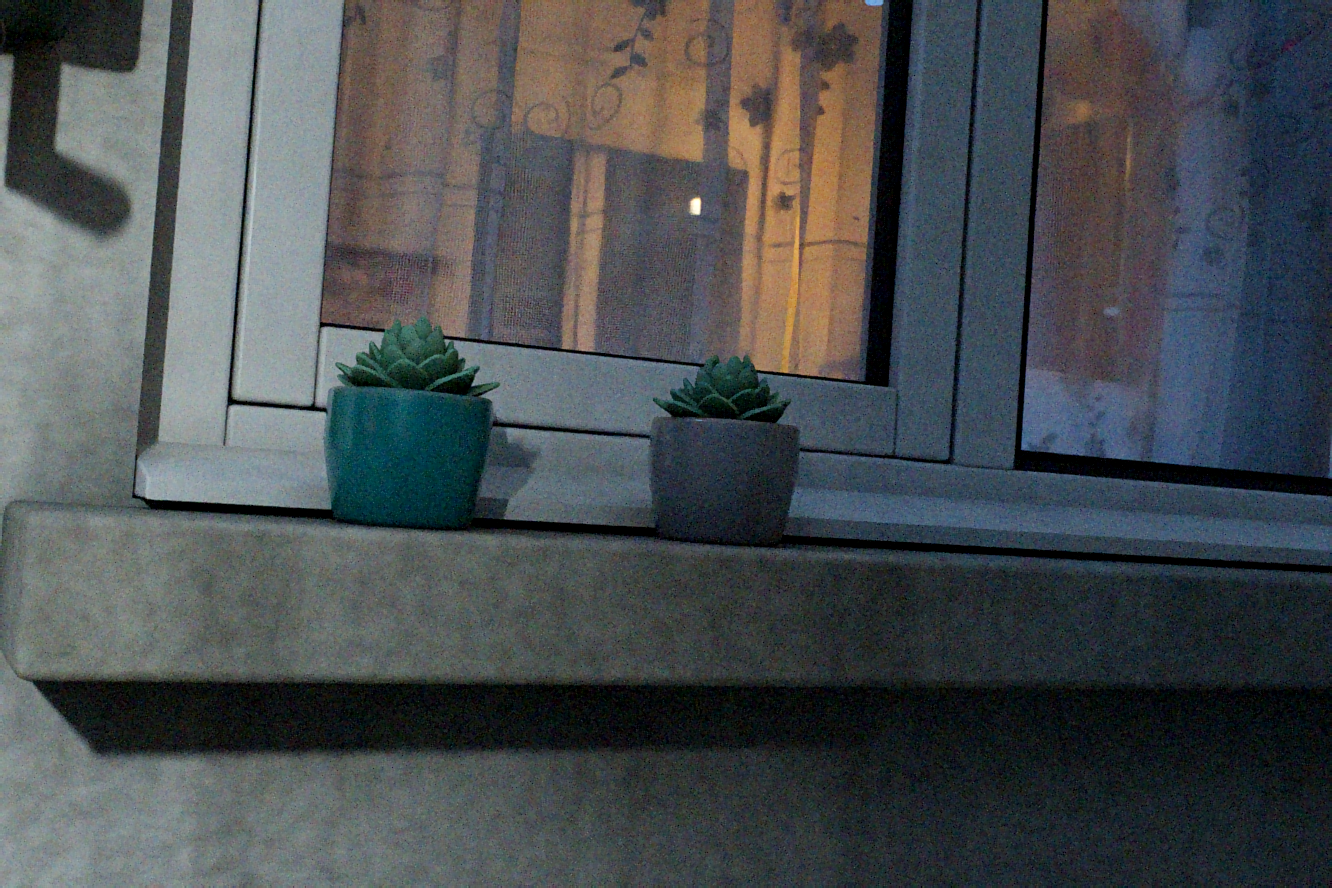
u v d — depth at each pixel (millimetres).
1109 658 925
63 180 792
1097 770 1090
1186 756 1126
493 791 893
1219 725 1140
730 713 961
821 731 990
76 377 795
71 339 794
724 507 839
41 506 722
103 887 800
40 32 766
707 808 954
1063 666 910
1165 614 945
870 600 851
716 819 957
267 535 708
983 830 1046
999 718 1052
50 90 789
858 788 1003
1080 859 1083
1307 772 1180
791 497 867
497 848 895
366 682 731
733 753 962
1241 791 1150
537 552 765
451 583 746
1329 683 1006
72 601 671
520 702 901
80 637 673
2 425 779
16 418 782
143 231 809
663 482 854
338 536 723
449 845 882
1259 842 1158
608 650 782
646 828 936
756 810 969
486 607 754
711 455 837
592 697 921
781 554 828
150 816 811
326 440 779
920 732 1024
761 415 849
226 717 828
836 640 841
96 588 675
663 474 853
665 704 942
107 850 801
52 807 790
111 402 802
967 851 1040
